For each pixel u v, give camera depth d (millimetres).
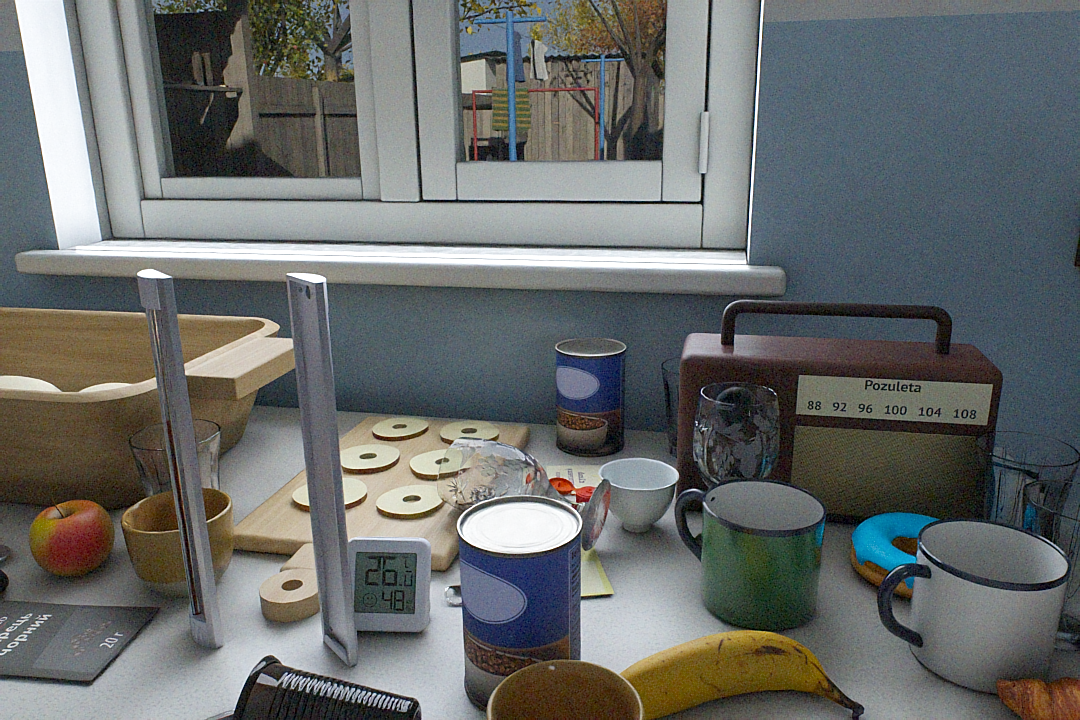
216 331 972
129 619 603
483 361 1028
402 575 588
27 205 1109
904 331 909
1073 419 896
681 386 731
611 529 732
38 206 1105
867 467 710
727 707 510
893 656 555
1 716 511
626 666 549
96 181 1176
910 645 557
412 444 888
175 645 578
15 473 767
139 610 614
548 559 475
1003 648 504
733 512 644
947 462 694
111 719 507
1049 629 505
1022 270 866
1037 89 817
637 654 561
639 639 577
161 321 516
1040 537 544
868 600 619
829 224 895
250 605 625
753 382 712
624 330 977
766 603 574
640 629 588
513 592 477
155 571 614
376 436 905
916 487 705
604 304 974
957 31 818
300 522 719
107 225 1201
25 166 1093
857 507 722
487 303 1005
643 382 990
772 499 639
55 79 1097
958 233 869
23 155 1089
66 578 666
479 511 526
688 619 599
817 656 556
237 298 1078
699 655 503
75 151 1136
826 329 926
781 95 869
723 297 941
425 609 583
